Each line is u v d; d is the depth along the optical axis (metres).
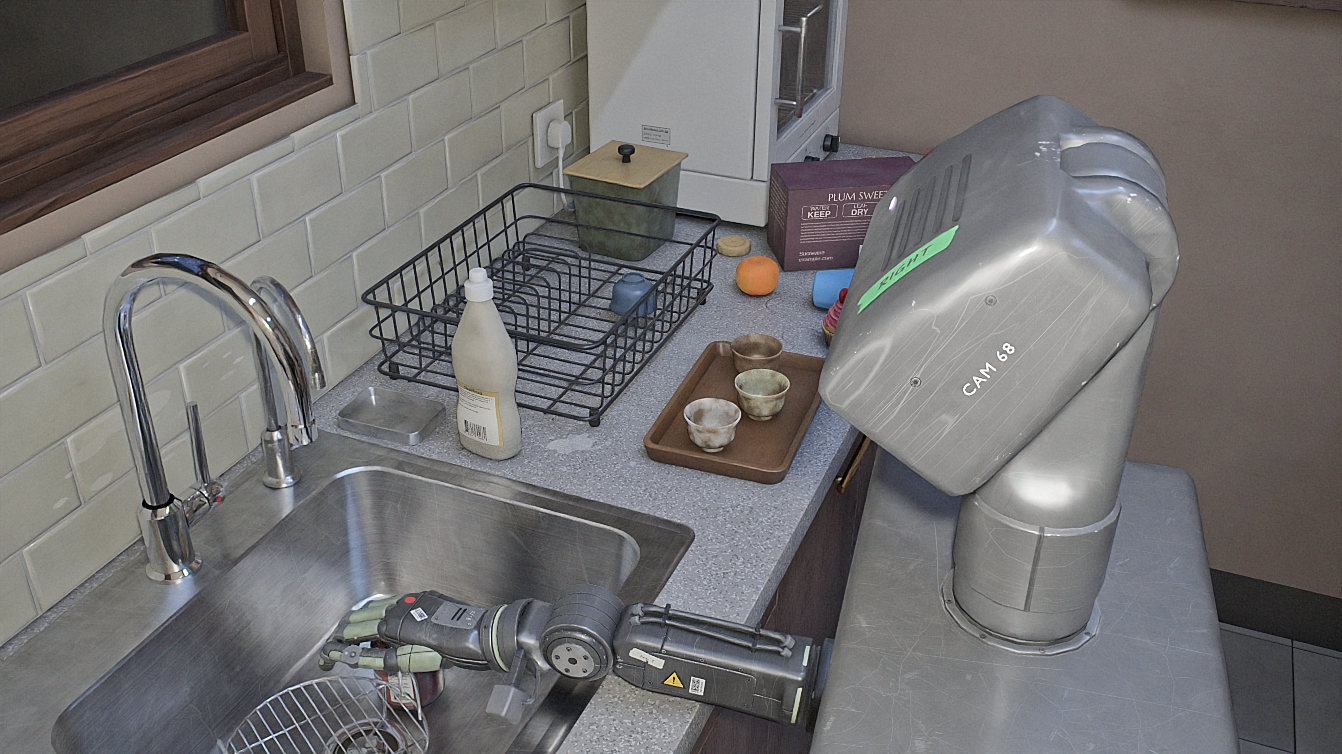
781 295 1.787
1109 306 0.400
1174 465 2.397
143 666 1.151
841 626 0.551
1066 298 0.401
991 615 0.533
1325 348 2.185
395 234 1.607
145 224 1.201
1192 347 2.276
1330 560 2.364
